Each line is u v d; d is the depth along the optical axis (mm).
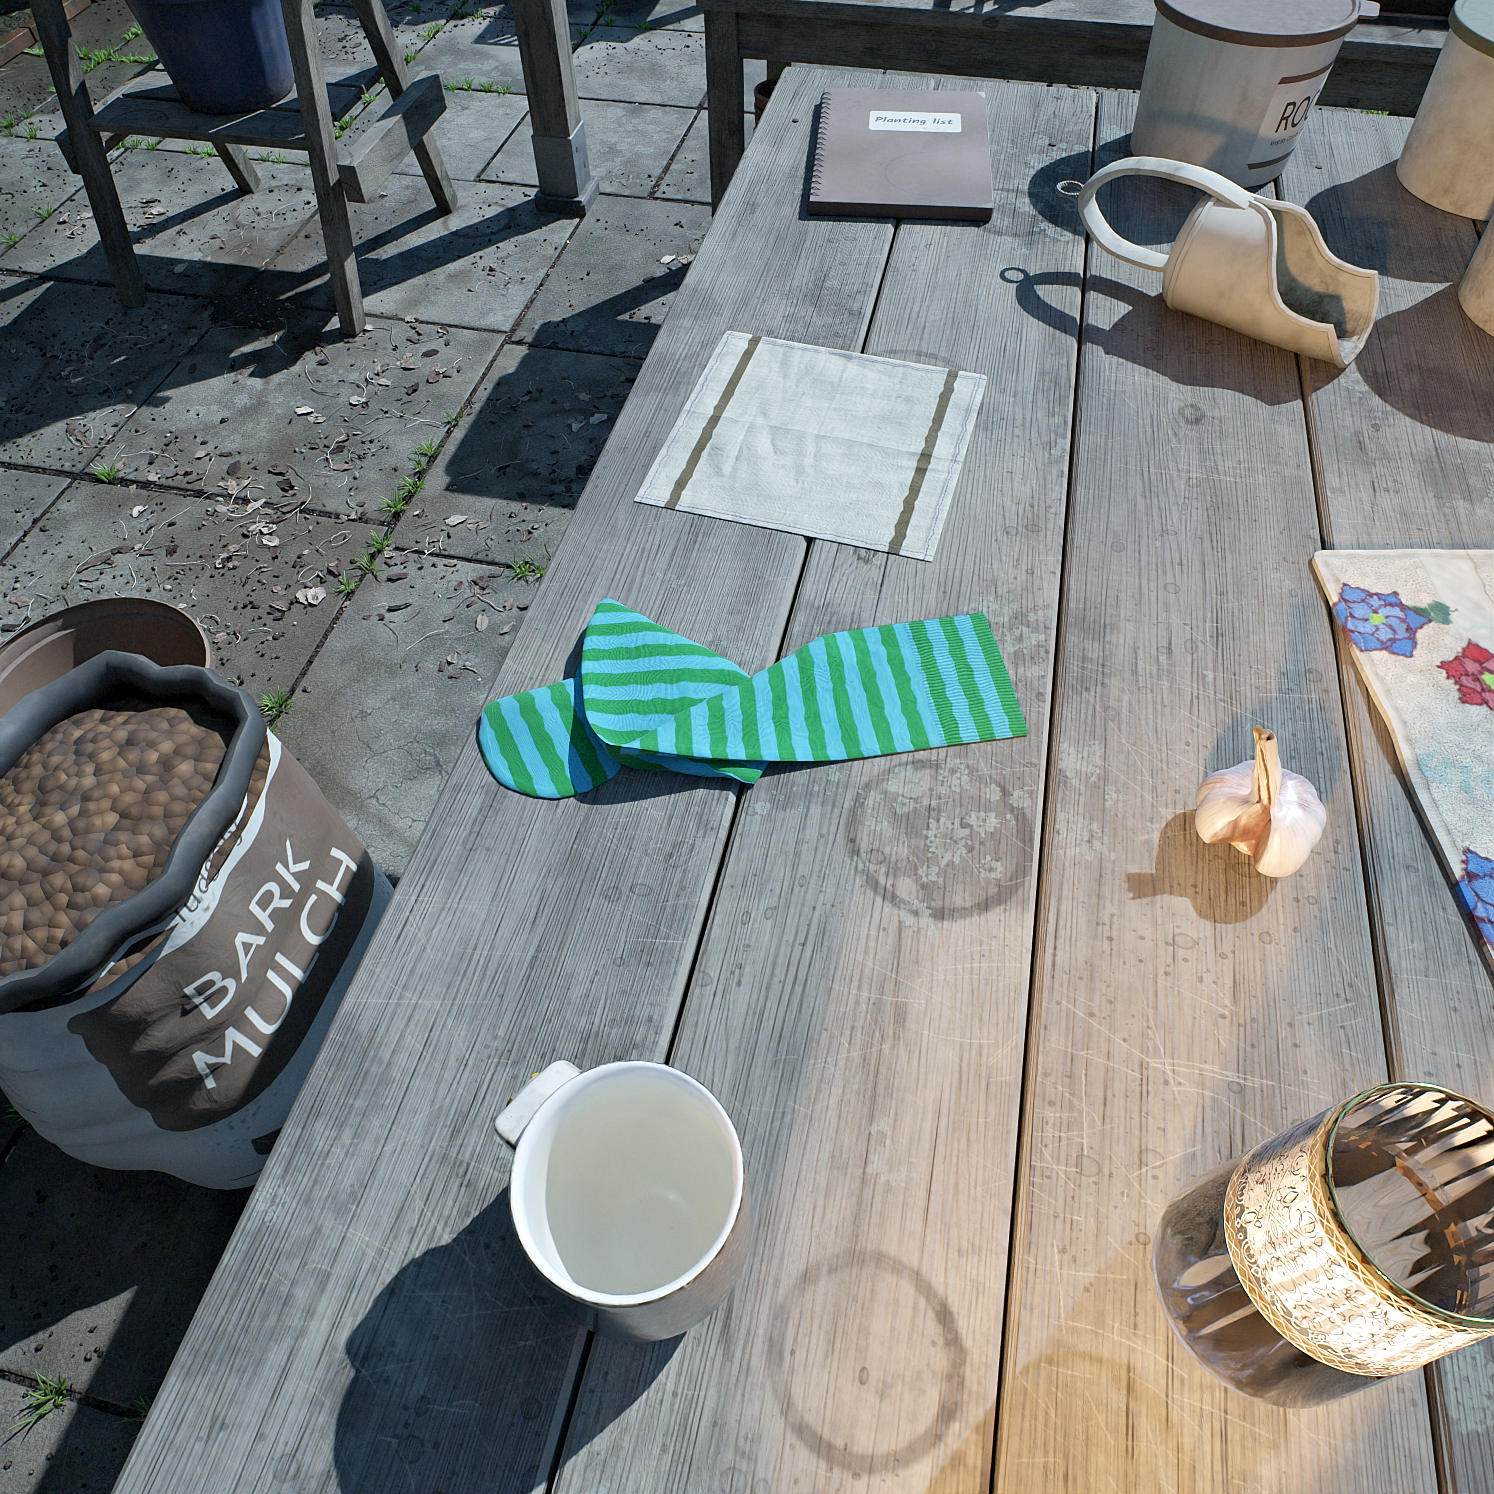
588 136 2627
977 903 502
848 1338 396
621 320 2155
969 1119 443
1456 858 506
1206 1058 456
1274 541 641
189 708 1010
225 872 941
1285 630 599
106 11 3162
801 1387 387
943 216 863
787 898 505
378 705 1575
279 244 2350
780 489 674
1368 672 573
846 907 502
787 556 640
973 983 478
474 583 1718
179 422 1984
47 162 2594
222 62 1917
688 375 749
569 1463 375
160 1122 1008
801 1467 373
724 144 1747
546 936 495
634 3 3118
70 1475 1021
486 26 3039
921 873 512
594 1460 375
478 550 1766
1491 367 738
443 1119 446
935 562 635
